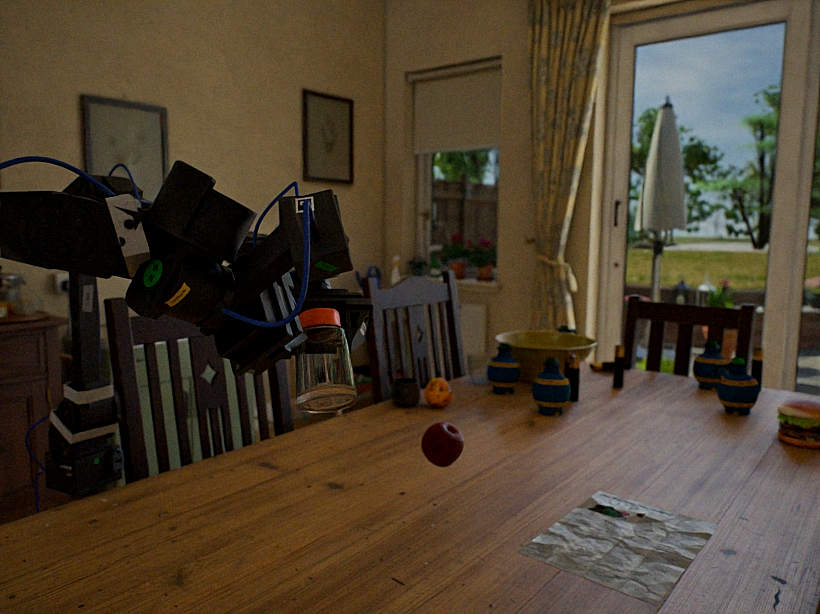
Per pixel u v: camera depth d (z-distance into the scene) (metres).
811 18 3.123
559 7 3.559
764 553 0.966
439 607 0.822
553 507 1.118
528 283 3.965
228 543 0.982
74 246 0.482
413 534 1.016
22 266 2.790
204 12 3.379
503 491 1.183
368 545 0.980
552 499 1.150
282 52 3.803
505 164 3.990
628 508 1.115
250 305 0.561
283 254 0.518
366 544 0.983
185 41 3.307
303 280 0.476
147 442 2.775
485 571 0.909
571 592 0.859
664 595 0.853
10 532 1.011
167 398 2.833
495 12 3.938
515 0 3.848
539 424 1.584
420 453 1.376
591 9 3.449
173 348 1.356
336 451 1.384
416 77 4.401
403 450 1.394
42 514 1.074
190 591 0.853
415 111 4.483
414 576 0.894
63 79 2.859
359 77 4.329
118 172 3.077
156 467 2.818
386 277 4.684
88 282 1.124
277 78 3.790
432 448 0.983
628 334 2.333
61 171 2.884
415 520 1.064
